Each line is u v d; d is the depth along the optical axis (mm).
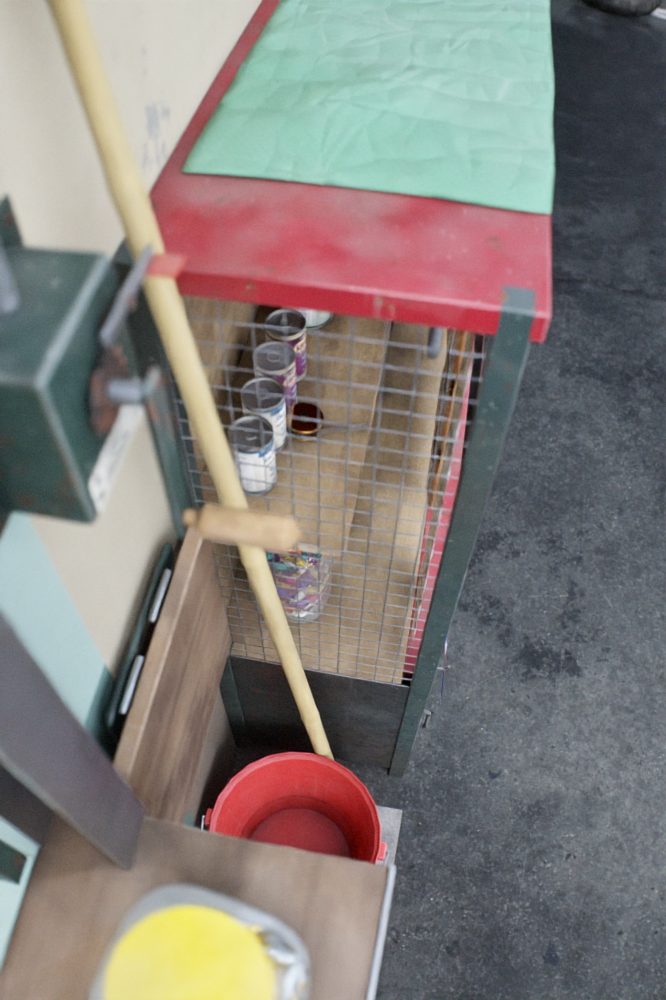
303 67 837
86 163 584
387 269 645
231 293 662
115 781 597
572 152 2867
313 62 844
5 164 474
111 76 594
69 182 563
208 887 660
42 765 455
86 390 472
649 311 2372
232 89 812
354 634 1293
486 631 1793
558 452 2072
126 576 831
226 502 812
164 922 452
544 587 1852
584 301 2396
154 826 690
